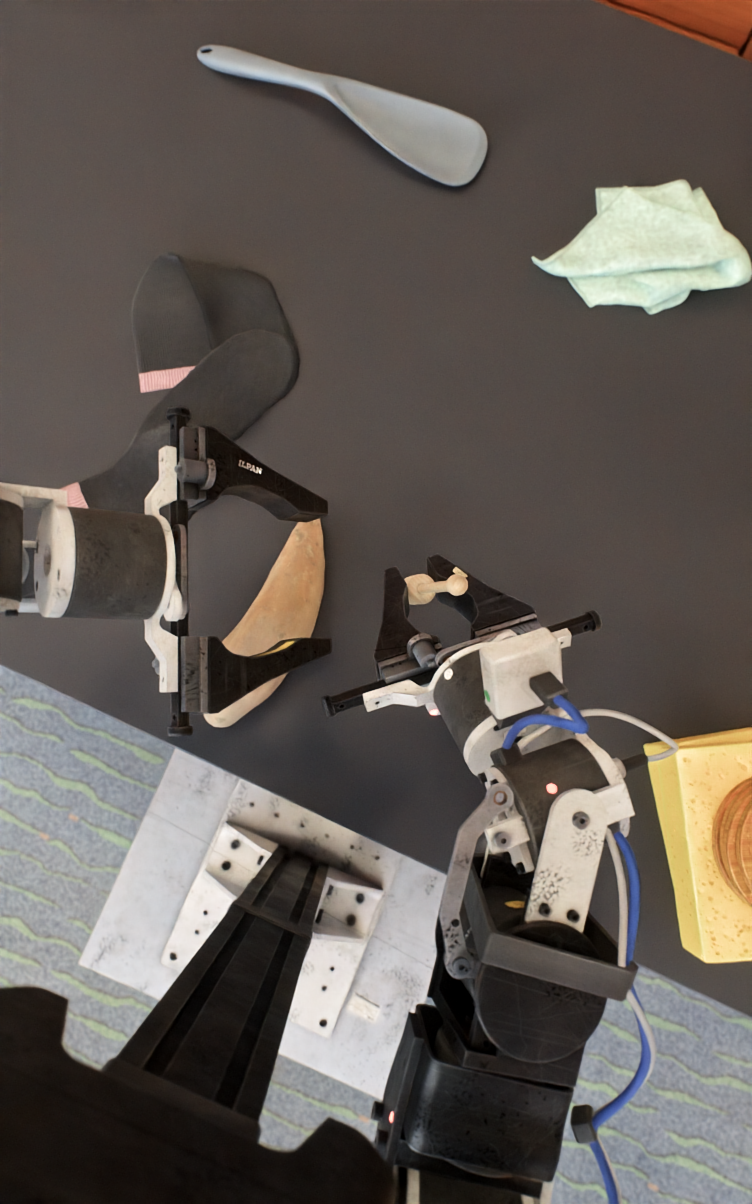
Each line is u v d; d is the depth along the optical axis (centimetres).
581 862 37.0
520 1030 35.8
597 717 65.6
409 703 46.7
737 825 53.8
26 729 137.0
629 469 68.8
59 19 75.6
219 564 67.6
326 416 69.6
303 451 69.1
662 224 70.4
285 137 73.7
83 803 135.1
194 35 75.4
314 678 66.2
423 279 71.5
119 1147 20.9
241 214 72.5
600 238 70.9
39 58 75.0
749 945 55.3
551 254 71.9
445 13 75.7
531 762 39.5
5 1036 23.8
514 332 70.8
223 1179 21.4
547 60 74.9
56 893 132.9
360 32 75.4
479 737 41.8
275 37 75.3
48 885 133.1
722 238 68.6
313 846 87.3
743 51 85.7
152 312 70.7
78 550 37.1
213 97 74.4
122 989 130.6
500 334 70.7
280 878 71.1
